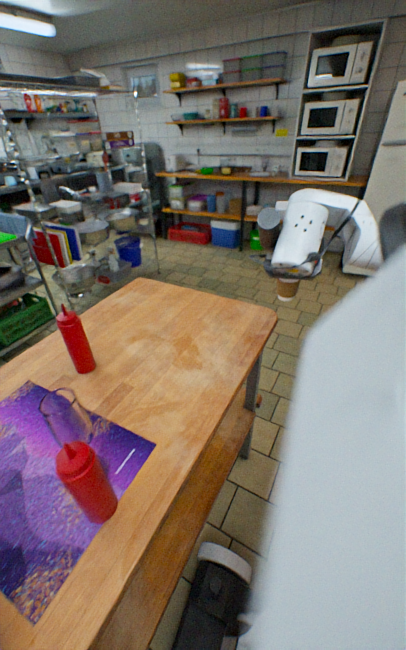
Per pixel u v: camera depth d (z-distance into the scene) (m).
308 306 2.546
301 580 0.051
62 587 0.414
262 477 1.355
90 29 2.876
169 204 4.207
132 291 1.133
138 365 0.787
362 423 0.065
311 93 2.671
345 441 0.065
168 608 1.004
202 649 0.798
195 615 0.853
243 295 2.748
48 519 0.485
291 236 0.420
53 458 0.574
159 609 0.711
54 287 3.048
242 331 0.893
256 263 3.334
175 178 4.001
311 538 0.055
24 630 0.380
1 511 0.498
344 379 0.081
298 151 2.803
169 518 0.872
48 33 2.534
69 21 2.630
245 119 3.034
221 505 1.263
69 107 3.864
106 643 0.669
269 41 2.788
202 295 1.085
